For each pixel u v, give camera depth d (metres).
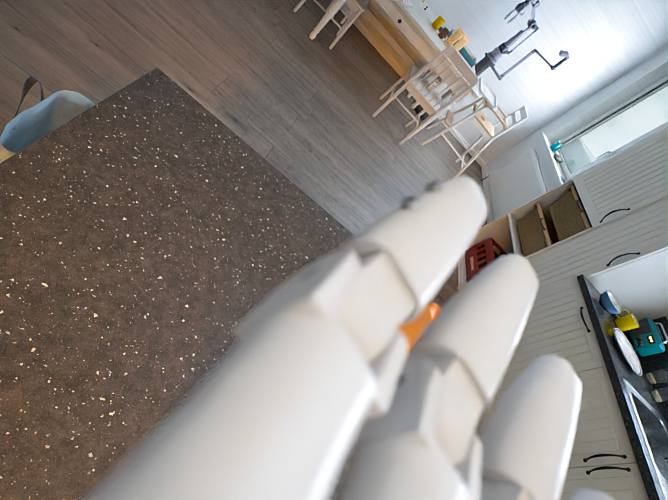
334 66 3.497
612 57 4.077
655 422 1.980
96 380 0.437
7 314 0.411
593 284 2.349
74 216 0.503
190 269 0.580
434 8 4.122
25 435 0.378
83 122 0.572
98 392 0.434
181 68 2.122
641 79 3.942
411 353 0.062
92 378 0.436
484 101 3.815
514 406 0.066
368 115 3.508
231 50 2.522
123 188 0.567
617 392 1.785
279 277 0.691
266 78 2.650
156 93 0.694
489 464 0.058
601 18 3.875
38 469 0.373
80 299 0.464
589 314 2.121
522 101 4.563
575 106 4.471
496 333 0.061
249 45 2.697
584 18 3.904
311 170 2.510
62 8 1.770
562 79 4.317
